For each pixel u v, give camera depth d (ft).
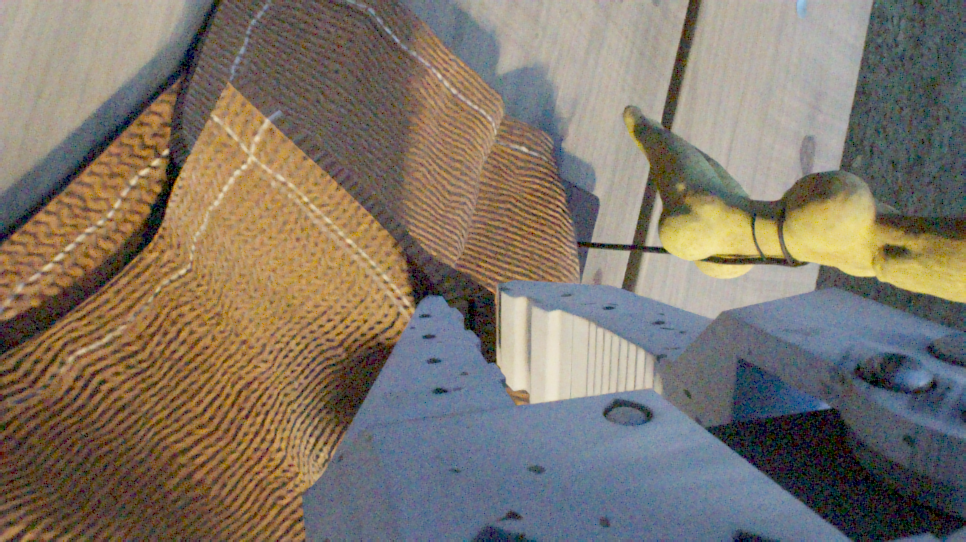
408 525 0.177
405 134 0.672
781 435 0.241
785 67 1.159
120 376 0.528
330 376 0.491
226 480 0.539
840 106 1.287
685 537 0.173
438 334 0.362
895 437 0.203
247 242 0.489
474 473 0.197
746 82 1.092
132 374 0.532
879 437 0.207
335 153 0.620
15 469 0.471
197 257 0.531
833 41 1.253
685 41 1.017
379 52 0.652
